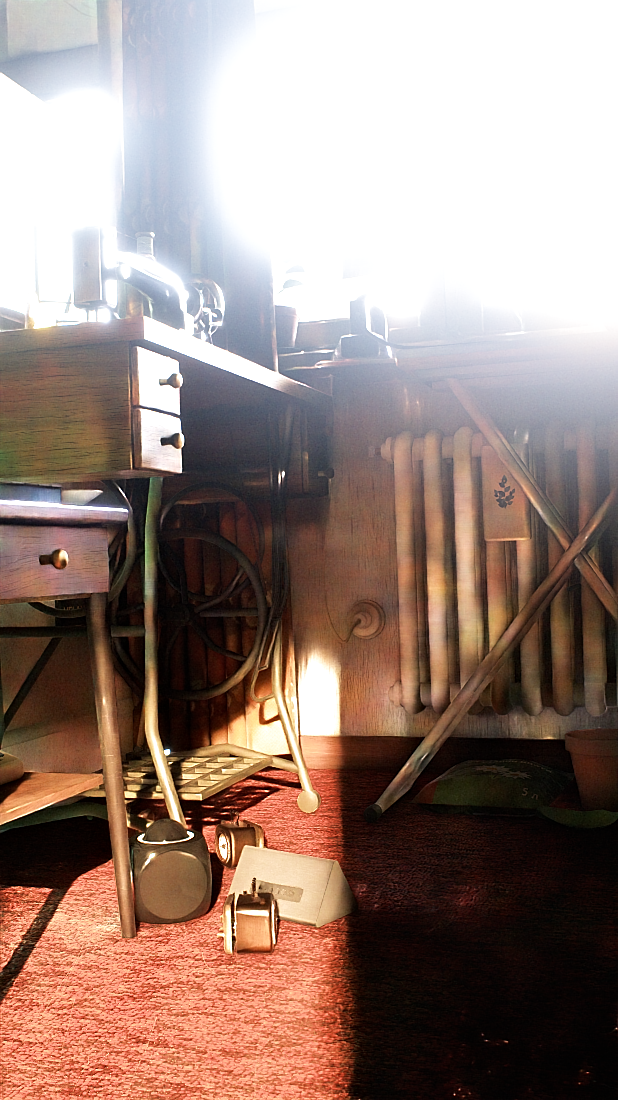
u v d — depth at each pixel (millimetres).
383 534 2446
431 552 2278
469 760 2191
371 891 1549
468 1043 1056
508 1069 1000
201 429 2133
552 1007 1133
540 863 1661
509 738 2361
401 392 2433
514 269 2291
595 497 2185
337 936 1368
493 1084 973
